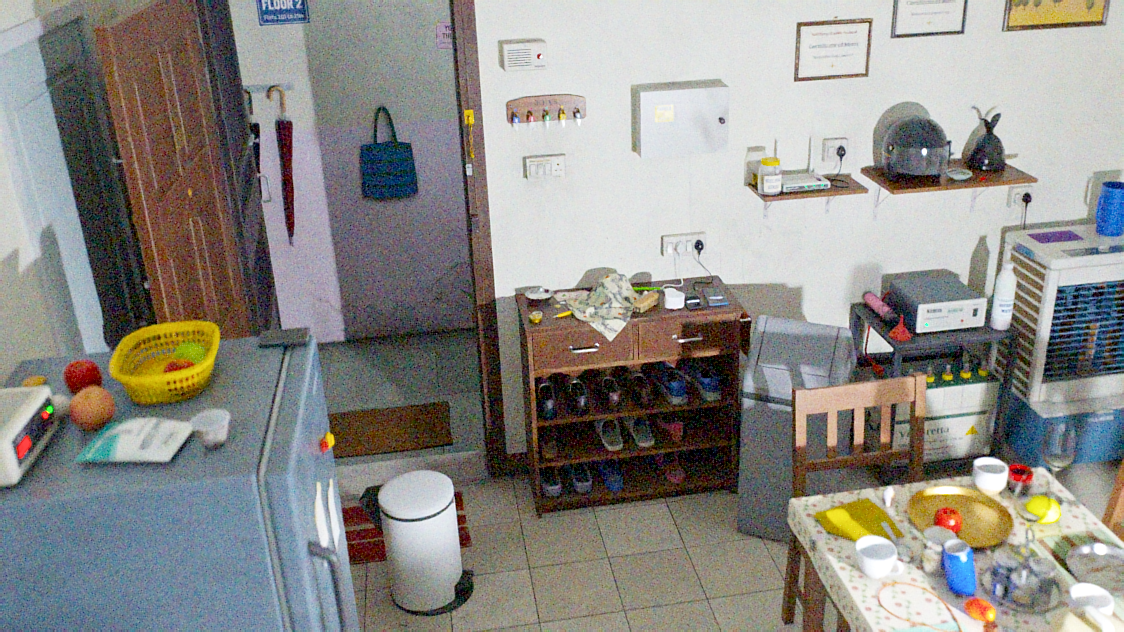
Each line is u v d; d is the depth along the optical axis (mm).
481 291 4012
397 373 5272
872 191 4128
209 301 3345
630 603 3598
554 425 4168
